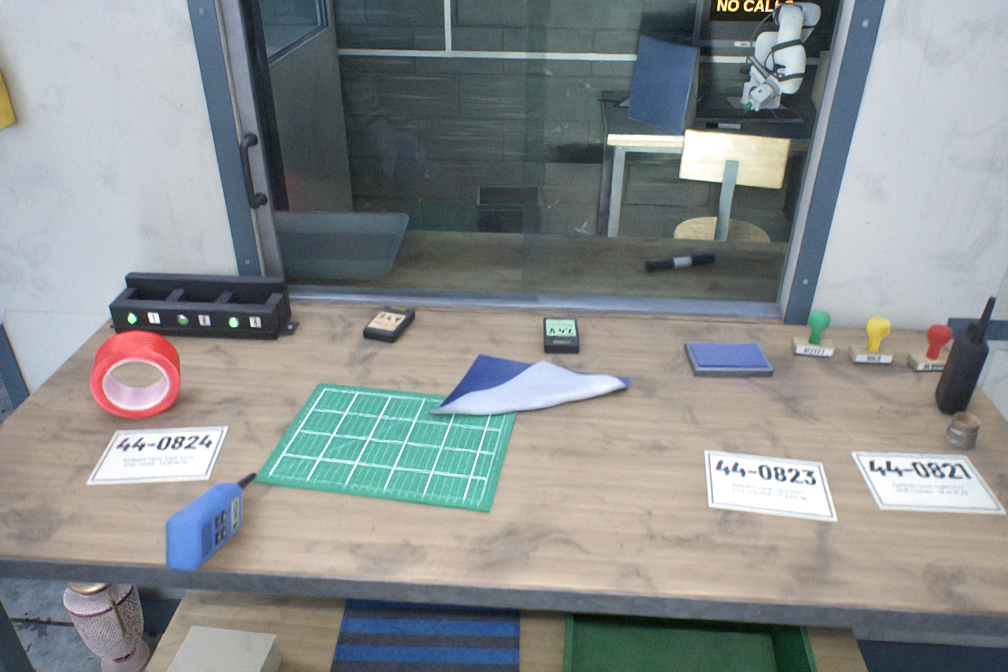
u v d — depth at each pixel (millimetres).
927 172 1170
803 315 1302
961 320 1291
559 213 3793
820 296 1288
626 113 3134
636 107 3015
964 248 1228
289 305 1305
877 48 1085
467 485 954
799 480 969
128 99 1195
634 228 3807
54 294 1387
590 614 1502
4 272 1371
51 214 1306
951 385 1067
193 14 1118
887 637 1702
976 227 1209
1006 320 1286
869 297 1283
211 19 1120
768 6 3161
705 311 1325
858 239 1232
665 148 2927
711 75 3412
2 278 1377
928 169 1168
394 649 1439
